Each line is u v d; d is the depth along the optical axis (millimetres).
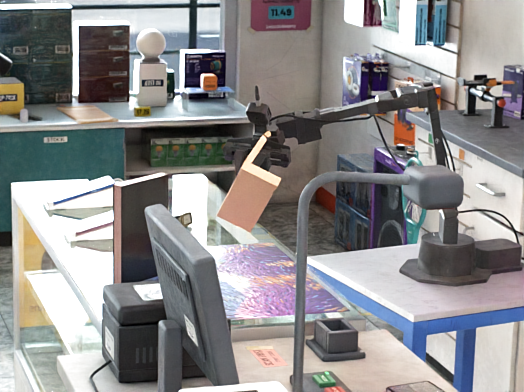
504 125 5181
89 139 6749
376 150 5846
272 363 2820
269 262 3333
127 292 2743
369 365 2823
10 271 6458
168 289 2538
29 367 3920
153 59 7079
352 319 3004
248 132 7053
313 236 7096
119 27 7114
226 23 7440
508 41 5635
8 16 6961
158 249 2532
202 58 7275
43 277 4009
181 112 6994
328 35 7442
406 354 2885
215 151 7025
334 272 3623
